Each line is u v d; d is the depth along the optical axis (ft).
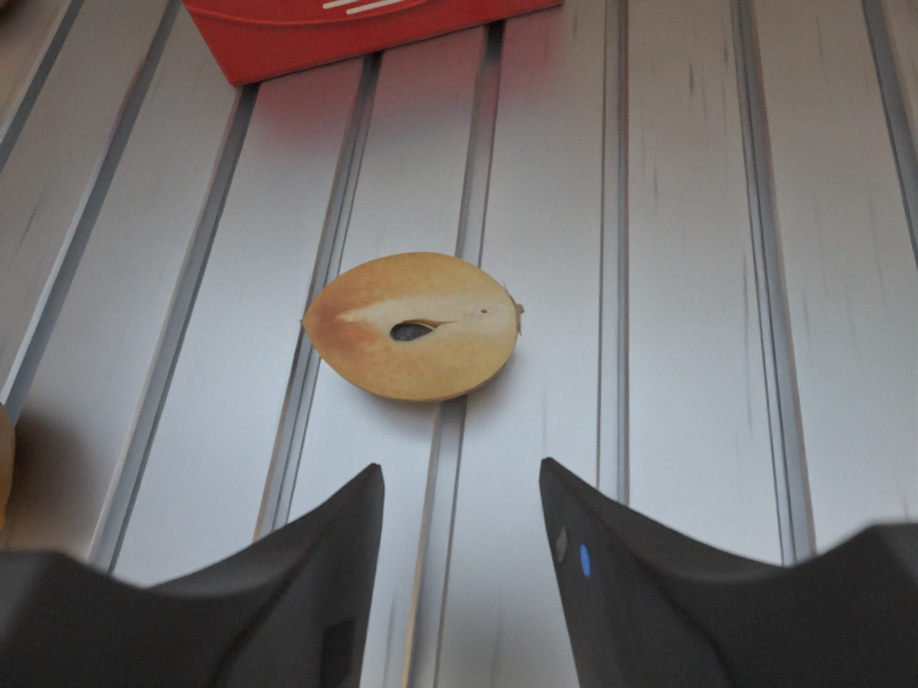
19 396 0.724
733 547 0.569
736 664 0.170
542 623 0.559
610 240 0.755
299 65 0.852
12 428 0.625
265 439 0.653
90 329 0.727
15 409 0.720
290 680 0.242
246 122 0.887
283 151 0.808
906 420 0.600
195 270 0.777
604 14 0.853
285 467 0.679
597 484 0.605
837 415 0.608
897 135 0.762
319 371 0.678
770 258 0.707
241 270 0.741
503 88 0.817
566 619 0.405
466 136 0.790
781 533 0.574
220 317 0.717
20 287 0.761
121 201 0.800
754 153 0.786
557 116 0.789
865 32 0.797
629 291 0.682
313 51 0.836
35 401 0.696
